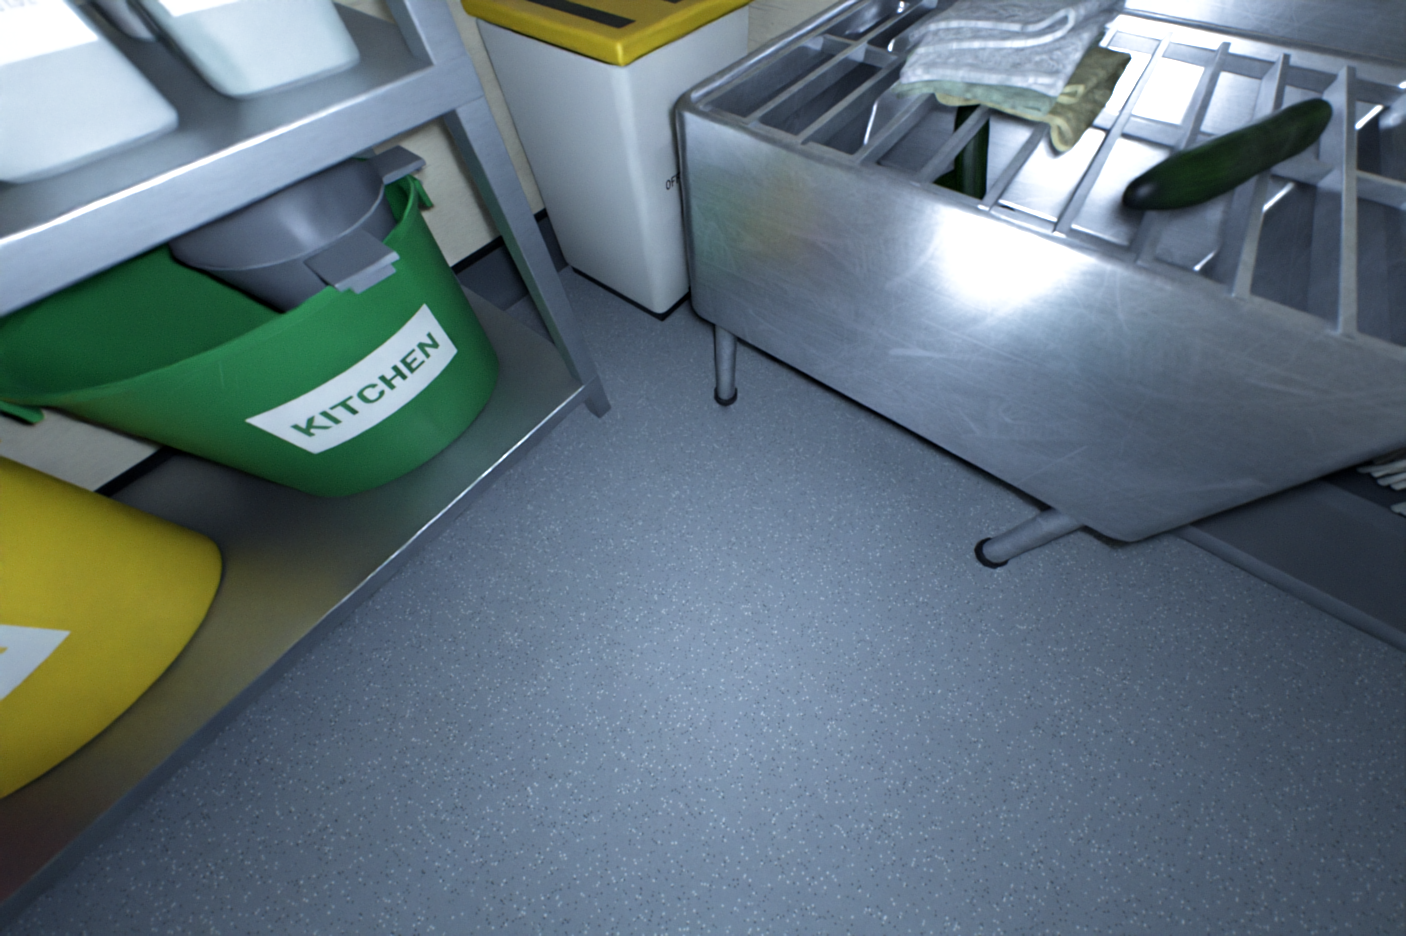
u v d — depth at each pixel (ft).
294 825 1.578
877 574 2.023
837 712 1.747
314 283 1.384
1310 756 1.666
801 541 2.104
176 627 1.543
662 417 2.475
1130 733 1.706
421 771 1.657
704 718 1.739
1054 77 1.088
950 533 2.121
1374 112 1.412
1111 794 1.611
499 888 1.491
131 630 1.421
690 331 2.815
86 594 1.308
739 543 2.101
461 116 1.158
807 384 2.590
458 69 1.097
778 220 1.274
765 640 1.882
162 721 1.469
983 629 1.900
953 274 1.073
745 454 2.350
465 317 1.883
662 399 2.540
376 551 1.761
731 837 1.555
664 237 2.367
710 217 1.428
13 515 1.180
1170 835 1.552
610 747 1.692
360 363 1.471
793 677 1.810
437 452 1.974
